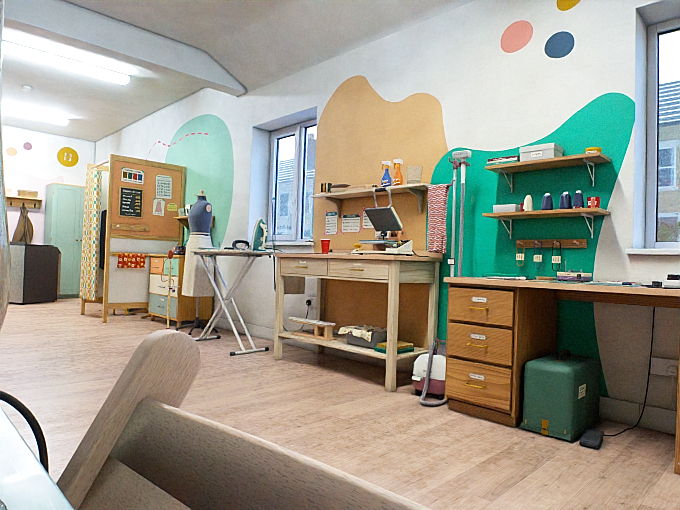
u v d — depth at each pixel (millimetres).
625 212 2559
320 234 4328
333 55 4284
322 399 2804
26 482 174
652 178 2689
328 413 2548
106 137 8630
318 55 4387
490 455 2042
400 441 2177
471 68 3271
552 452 2090
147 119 7288
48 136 8482
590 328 2666
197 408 2548
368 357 3839
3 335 4462
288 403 2702
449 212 3361
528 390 2365
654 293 1939
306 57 4471
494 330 2457
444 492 1694
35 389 2760
